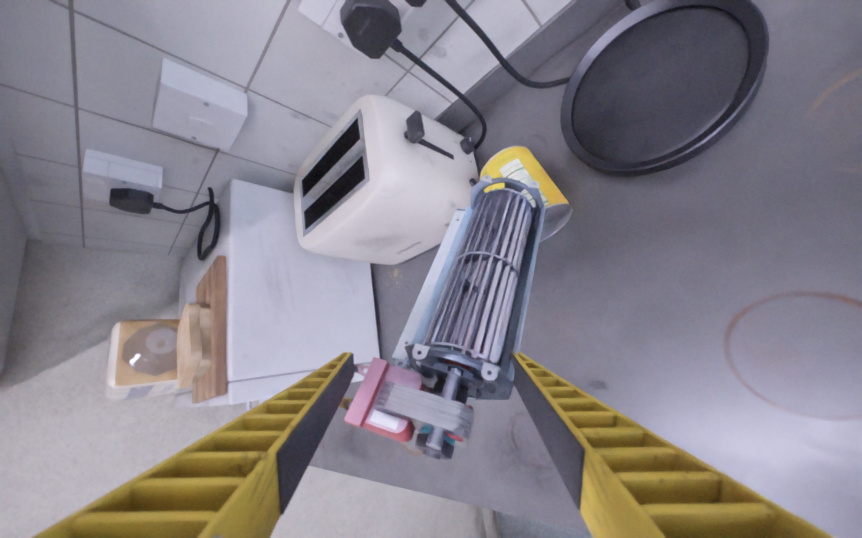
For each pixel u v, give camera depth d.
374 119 0.376
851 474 0.237
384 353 0.636
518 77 0.386
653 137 0.328
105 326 0.724
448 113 0.499
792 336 0.262
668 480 0.072
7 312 0.588
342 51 0.383
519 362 0.147
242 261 0.492
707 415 0.295
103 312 0.728
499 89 0.469
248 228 0.513
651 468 0.082
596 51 0.372
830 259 0.252
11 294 0.600
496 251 0.257
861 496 0.233
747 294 0.283
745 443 0.276
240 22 0.336
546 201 0.351
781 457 0.261
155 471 0.074
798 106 0.270
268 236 0.532
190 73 0.372
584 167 0.390
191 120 0.396
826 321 0.251
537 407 0.118
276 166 0.566
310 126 0.489
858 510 0.234
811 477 0.250
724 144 0.301
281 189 0.635
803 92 0.269
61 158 0.473
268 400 0.108
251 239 0.511
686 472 0.074
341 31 0.322
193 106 0.382
